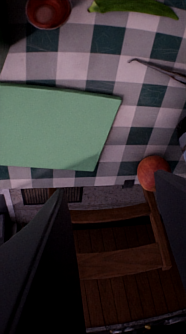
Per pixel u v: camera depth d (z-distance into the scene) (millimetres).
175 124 465
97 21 298
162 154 524
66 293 55
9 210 1898
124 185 582
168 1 282
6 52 281
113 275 801
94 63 348
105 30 310
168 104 426
